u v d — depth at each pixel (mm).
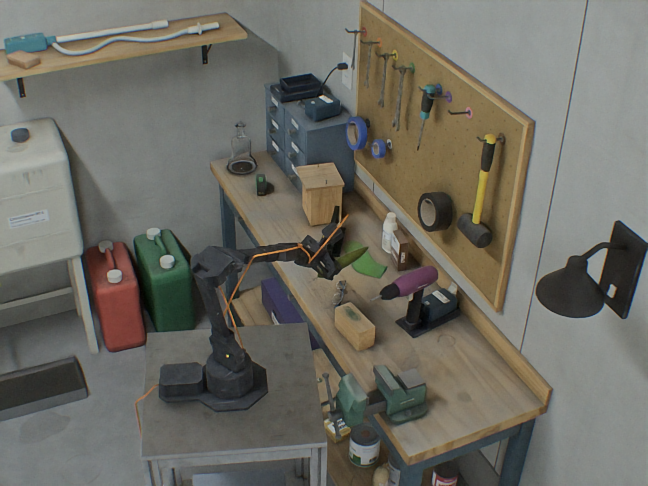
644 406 1887
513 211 2170
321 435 2182
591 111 1831
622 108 1736
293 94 3048
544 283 1807
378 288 2657
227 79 3543
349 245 2833
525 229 2183
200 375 2275
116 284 3448
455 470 2771
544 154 2031
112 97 3361
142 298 3882
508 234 2216
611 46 1720
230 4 3361
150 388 2304
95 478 3056
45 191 3059
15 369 3508
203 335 2487
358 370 2356
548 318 2176
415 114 2537
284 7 3384
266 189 3117
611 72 1740
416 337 2473
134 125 3473
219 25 3245
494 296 2359
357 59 2813
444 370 2362
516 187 2130
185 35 3158
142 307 3865
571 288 1757
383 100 2626
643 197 1741
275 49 3561
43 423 3266
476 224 2257
